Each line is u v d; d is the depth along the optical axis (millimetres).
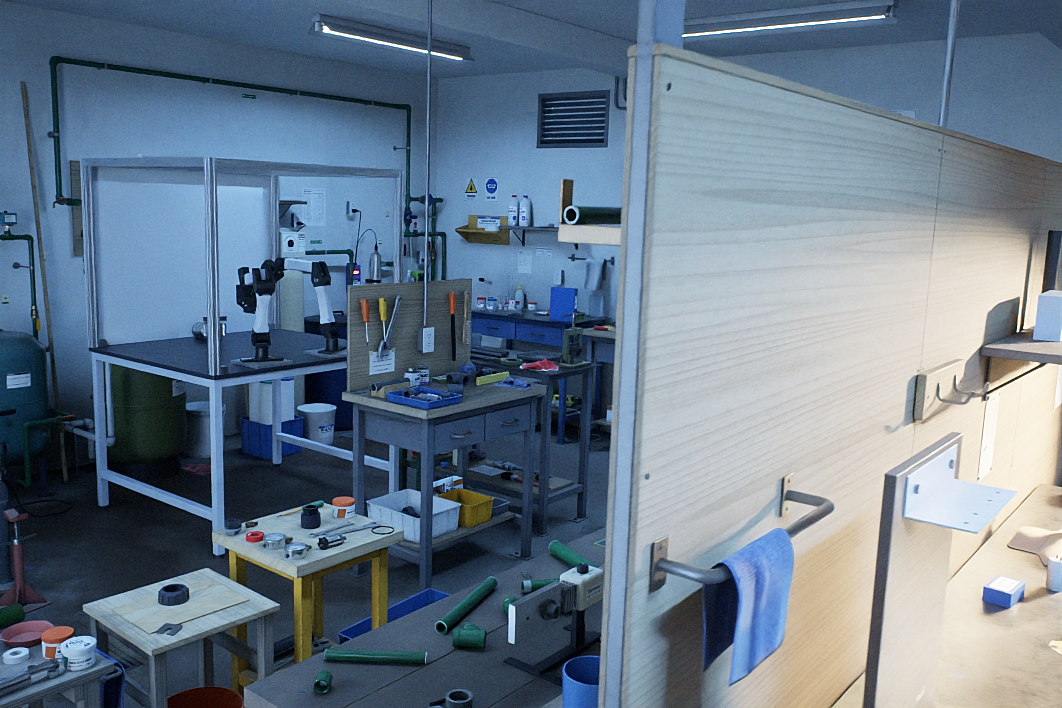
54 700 3131
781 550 1141
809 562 1477
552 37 5119
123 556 4382
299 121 6762
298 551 2688
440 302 4473
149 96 5857
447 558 4489
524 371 4794
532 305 7268
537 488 4922
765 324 1236
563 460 6277
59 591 3979
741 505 1247
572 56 5281
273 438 5888
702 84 1028
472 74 7463
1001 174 2152
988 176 2061
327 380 6771
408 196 7453
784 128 1207
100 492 4994
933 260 1808
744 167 1132
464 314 4572
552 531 4907
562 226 1259
